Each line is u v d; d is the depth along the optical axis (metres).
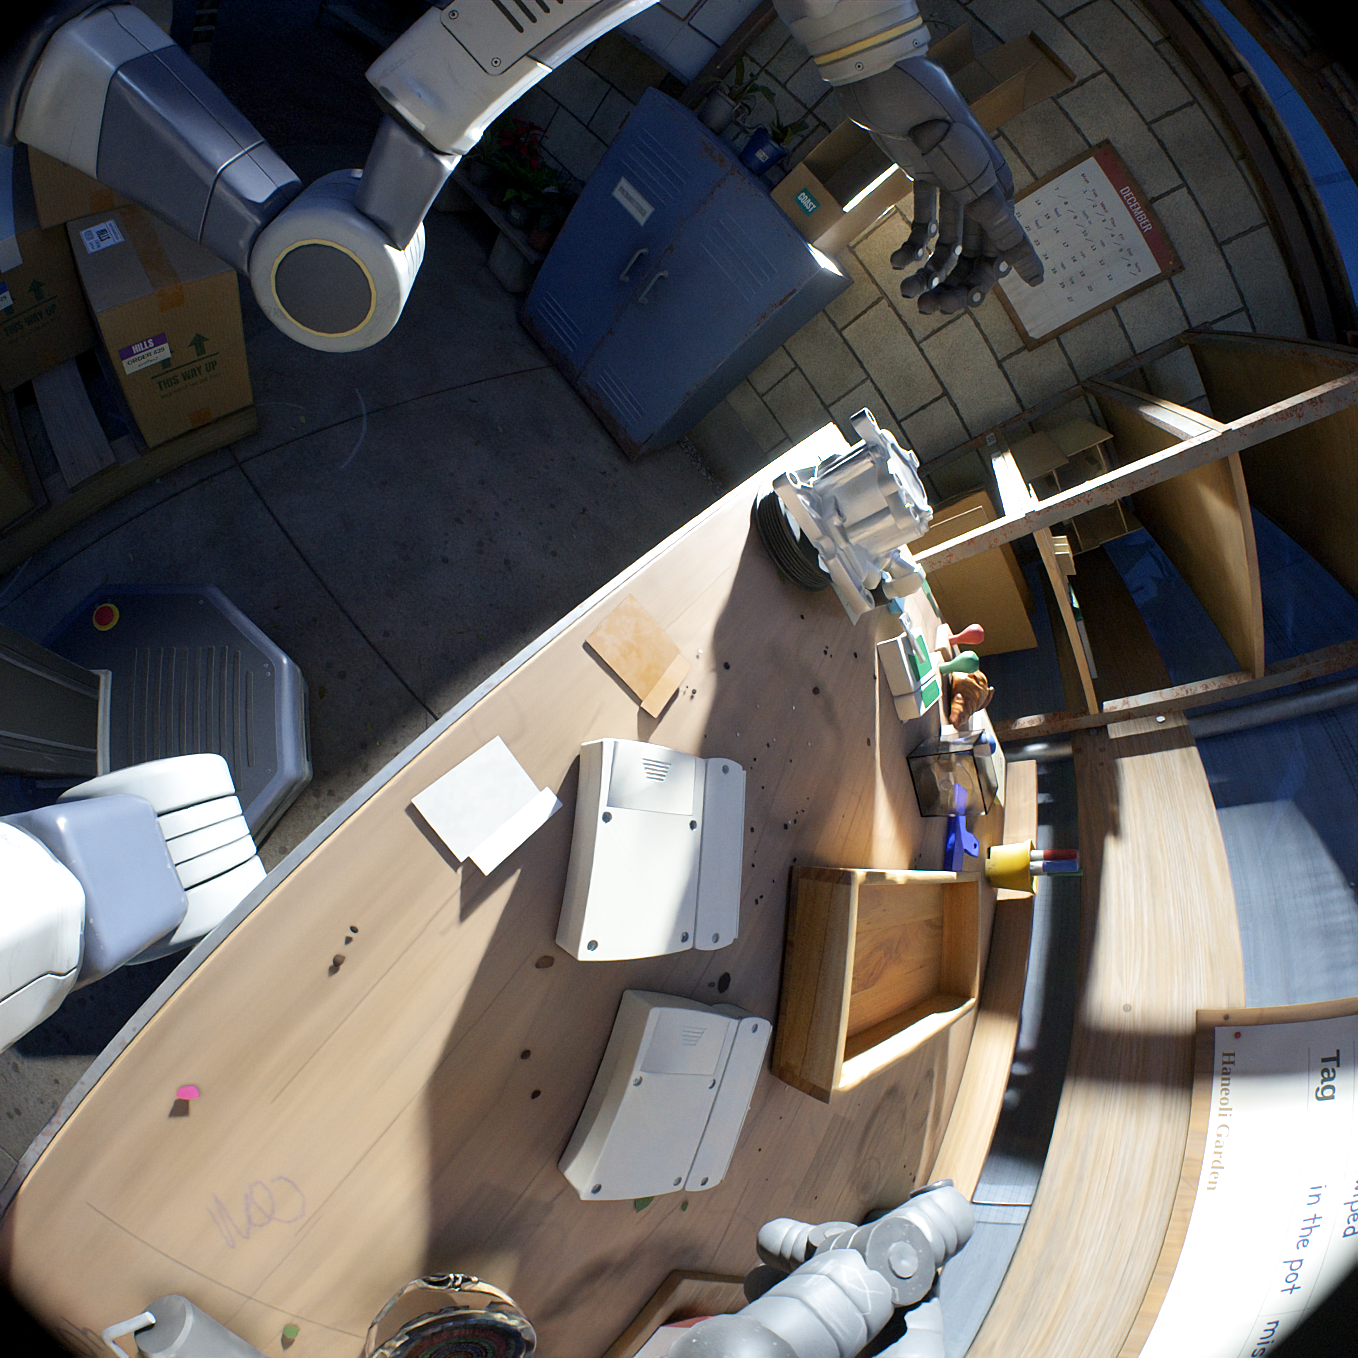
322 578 0.852
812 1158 0.230
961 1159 0.317
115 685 0.412
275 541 0.795
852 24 0.078
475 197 1.155
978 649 1.020
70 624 0.370
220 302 0.451
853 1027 0.276
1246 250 0.394
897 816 0.406
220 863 0.141
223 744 0.507
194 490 0.684
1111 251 0.659
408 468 1.036
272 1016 0.104
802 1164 0.223
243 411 0.705
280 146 0.831
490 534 1.151
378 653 0.906
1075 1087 0.321
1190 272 0.551
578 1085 0.163
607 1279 0.125
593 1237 0.134
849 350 1.291
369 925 0.137
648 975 0.203
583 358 1.365
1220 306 0.545
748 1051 0.196
